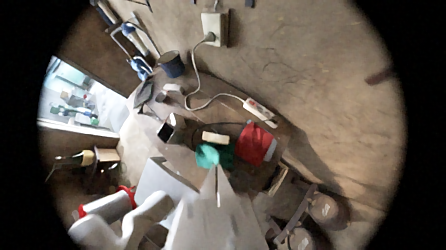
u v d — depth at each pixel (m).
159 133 0.304
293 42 0.131
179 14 0.187
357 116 0.115
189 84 0.457
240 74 0.361
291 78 0.221
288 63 0.188
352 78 0.083
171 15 0.196
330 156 0.314
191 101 0.426
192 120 0.401
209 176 0.124
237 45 0.236
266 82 0.310
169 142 0.293
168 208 0.307
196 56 0.403
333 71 0.111
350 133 0.160
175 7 0.159
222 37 0.211
